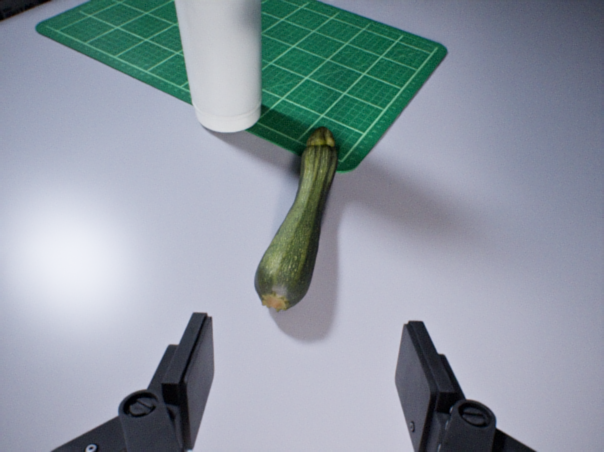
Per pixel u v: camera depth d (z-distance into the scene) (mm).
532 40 584
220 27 316
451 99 473
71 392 247
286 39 523
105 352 264
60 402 243
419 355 139
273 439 241
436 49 538
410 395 145
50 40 486
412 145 416
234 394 255
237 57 340
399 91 470
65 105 413
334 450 240
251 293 299
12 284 288
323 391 260
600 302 317
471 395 265
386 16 591
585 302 316
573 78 527
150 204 342
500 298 313
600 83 525
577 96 501
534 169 409
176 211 340
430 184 383
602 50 584
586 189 397
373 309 299
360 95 459
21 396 243
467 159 410
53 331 270
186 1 306
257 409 250
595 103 494
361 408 255
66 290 288
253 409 250
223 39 324
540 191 390
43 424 235
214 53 333
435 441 123
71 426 236
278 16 560
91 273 298
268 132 407
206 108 379
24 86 427
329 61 498
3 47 470
